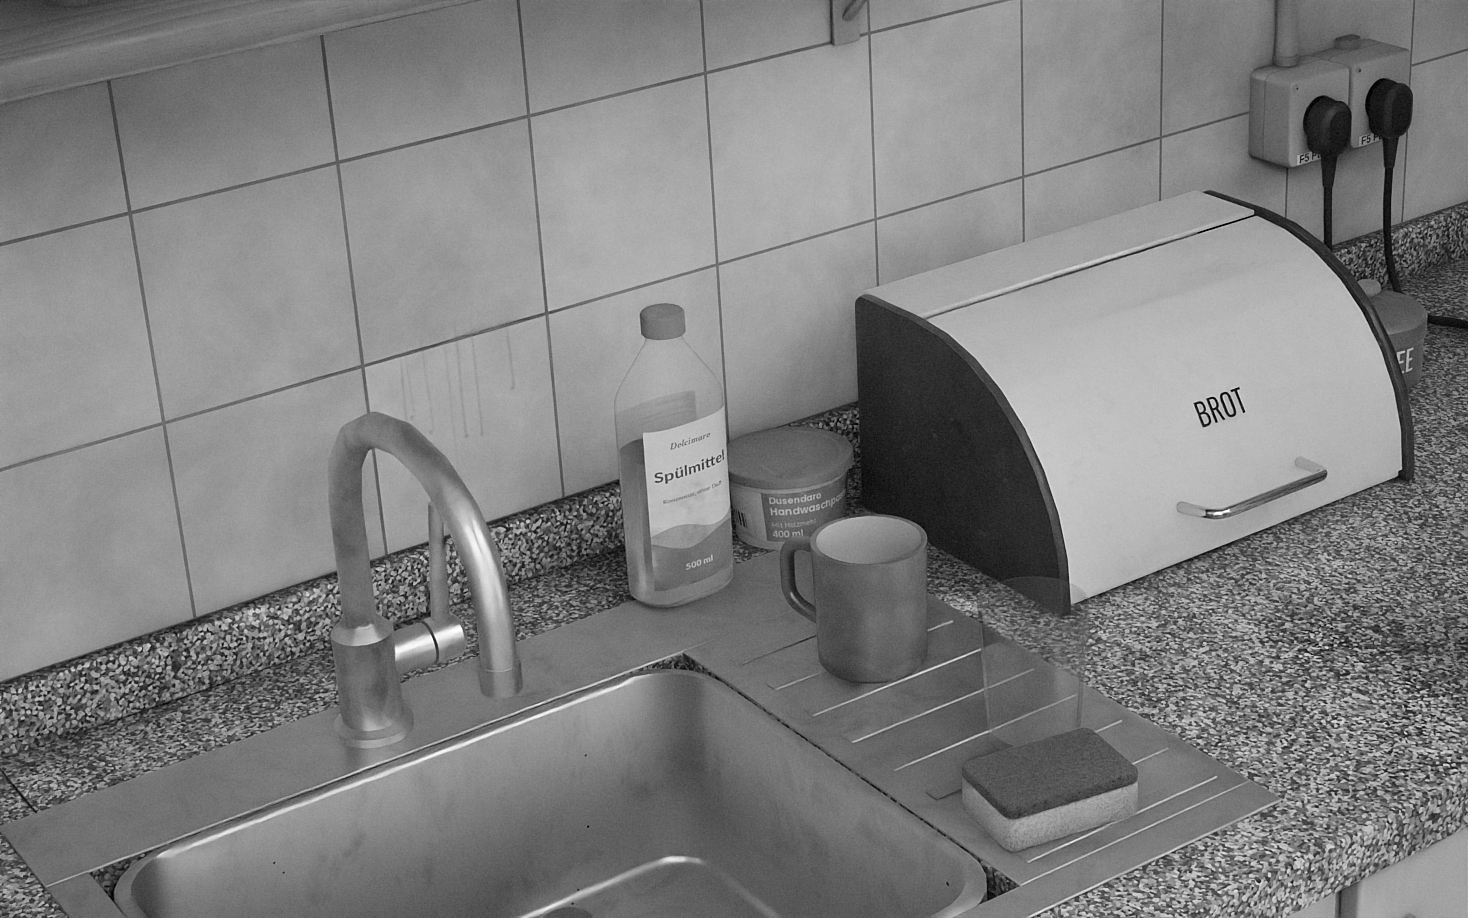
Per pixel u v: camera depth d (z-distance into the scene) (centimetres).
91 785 172.8
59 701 177.4
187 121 170.1
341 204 178.4
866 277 206.7
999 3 205.3
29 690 175.9
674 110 191.3
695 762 184.2
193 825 167.2
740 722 177.7
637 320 195.5
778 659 182.7
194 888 166.5
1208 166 224.1
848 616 176.4
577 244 190.3
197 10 149.5
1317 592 187.6
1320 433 197.5
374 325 182.9
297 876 170.8
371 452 186.2
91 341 171.3
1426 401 216.8
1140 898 154.3
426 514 190.5
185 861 165.5
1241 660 179.3
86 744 177.8
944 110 205.7
